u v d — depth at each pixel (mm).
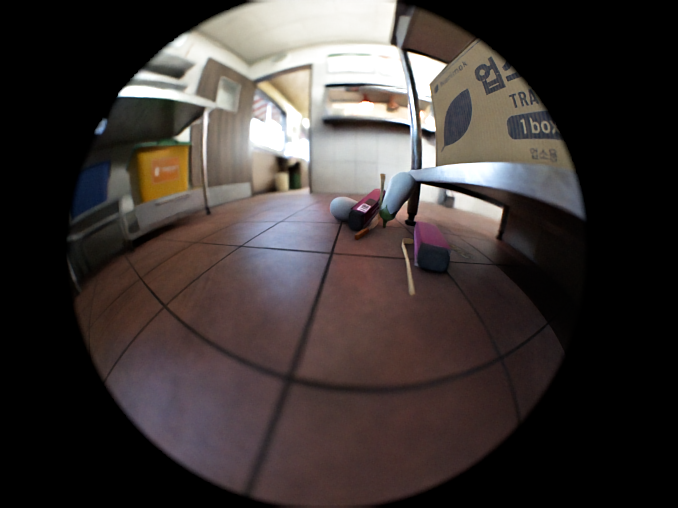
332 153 1467
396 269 203
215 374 64
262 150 2065
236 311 129
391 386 66
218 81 550
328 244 288
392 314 129
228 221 521
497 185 80
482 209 1292
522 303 79
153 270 172
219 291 153
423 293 152
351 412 53
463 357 67
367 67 789
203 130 516
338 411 54
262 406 52
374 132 1265
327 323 124
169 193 479
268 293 159
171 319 94
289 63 834
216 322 111
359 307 141
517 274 141
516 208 232
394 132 1214
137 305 83
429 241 195
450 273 184
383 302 146
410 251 258
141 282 128
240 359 82
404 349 93
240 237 335
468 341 79
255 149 1879
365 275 193
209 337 93
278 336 109
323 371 82
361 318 128
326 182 1637
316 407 57
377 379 73
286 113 2458
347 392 67
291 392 66
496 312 93
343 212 409
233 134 1191
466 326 95
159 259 217
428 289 157
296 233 349
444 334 96
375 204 369
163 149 323
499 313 89
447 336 93
